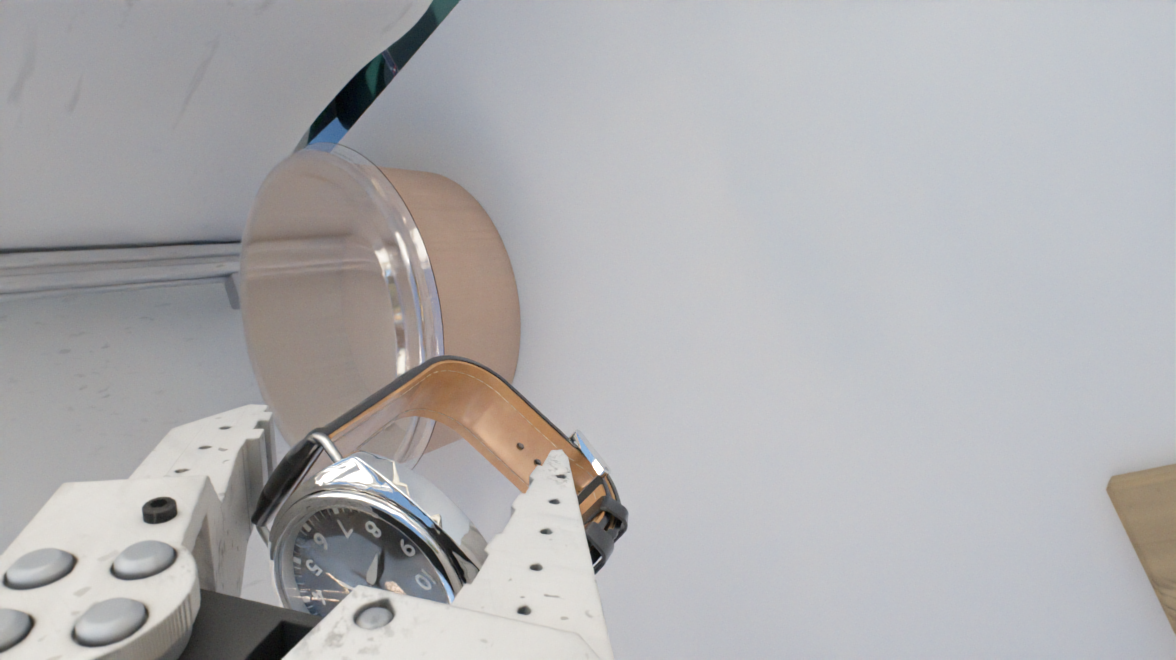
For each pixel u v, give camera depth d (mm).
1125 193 176
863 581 233
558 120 288
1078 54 178
